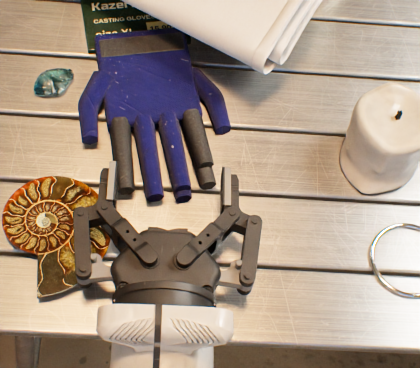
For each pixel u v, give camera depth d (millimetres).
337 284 688
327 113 773
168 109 734
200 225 704
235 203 659
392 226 715
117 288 613
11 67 767
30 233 671
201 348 578
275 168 738
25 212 680
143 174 702
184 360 564
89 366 1341
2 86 756
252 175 732
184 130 737
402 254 707
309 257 698
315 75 801
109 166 661
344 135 767
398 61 811
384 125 688
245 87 779
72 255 665
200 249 625
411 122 692
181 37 775
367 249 706
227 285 633
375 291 688
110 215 638
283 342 659
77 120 745
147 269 620
